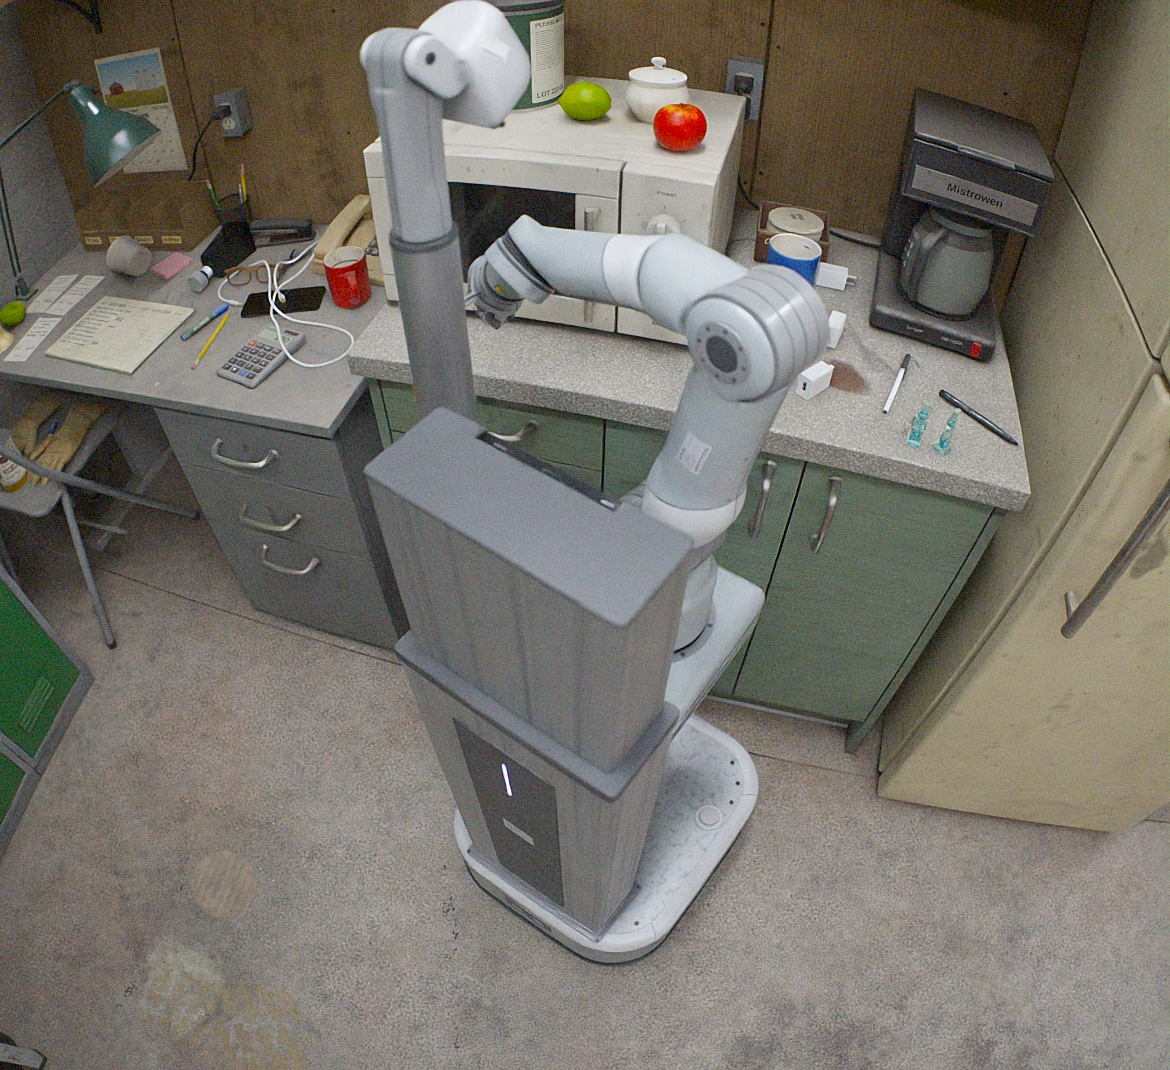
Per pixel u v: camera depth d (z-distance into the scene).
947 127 0.898
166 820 1.530
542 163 0.906
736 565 1.270
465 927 1.425
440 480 0.557
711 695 1.739
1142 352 0.731
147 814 1.534
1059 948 1.323
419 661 0.742
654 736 0.695
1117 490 0.787
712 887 1.477
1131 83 0.727
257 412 1.234
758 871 1.495
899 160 1.202
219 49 1.324
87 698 1.709
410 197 0.520
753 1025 1.291
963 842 1.505
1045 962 1.308
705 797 1.352
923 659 1.470
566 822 0.802
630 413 1.032
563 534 0.527
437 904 1.453
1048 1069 1.150
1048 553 0.951
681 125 0.876
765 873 1.491
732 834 1.313
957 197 0.917
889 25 1.015
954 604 1.348
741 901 1.456
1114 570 0.805
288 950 1.372
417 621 0.703
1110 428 0.805
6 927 1.312
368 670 1.789
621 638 0.497
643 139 0.945
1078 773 1.277
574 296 0.686
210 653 1.806
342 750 1.661
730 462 0.662
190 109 1.459
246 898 1.434
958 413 0.918
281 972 1.341
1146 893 1.369
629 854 0.958
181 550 2.004
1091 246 0.898
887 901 1.436
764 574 1.268
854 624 1.301
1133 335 0.757
